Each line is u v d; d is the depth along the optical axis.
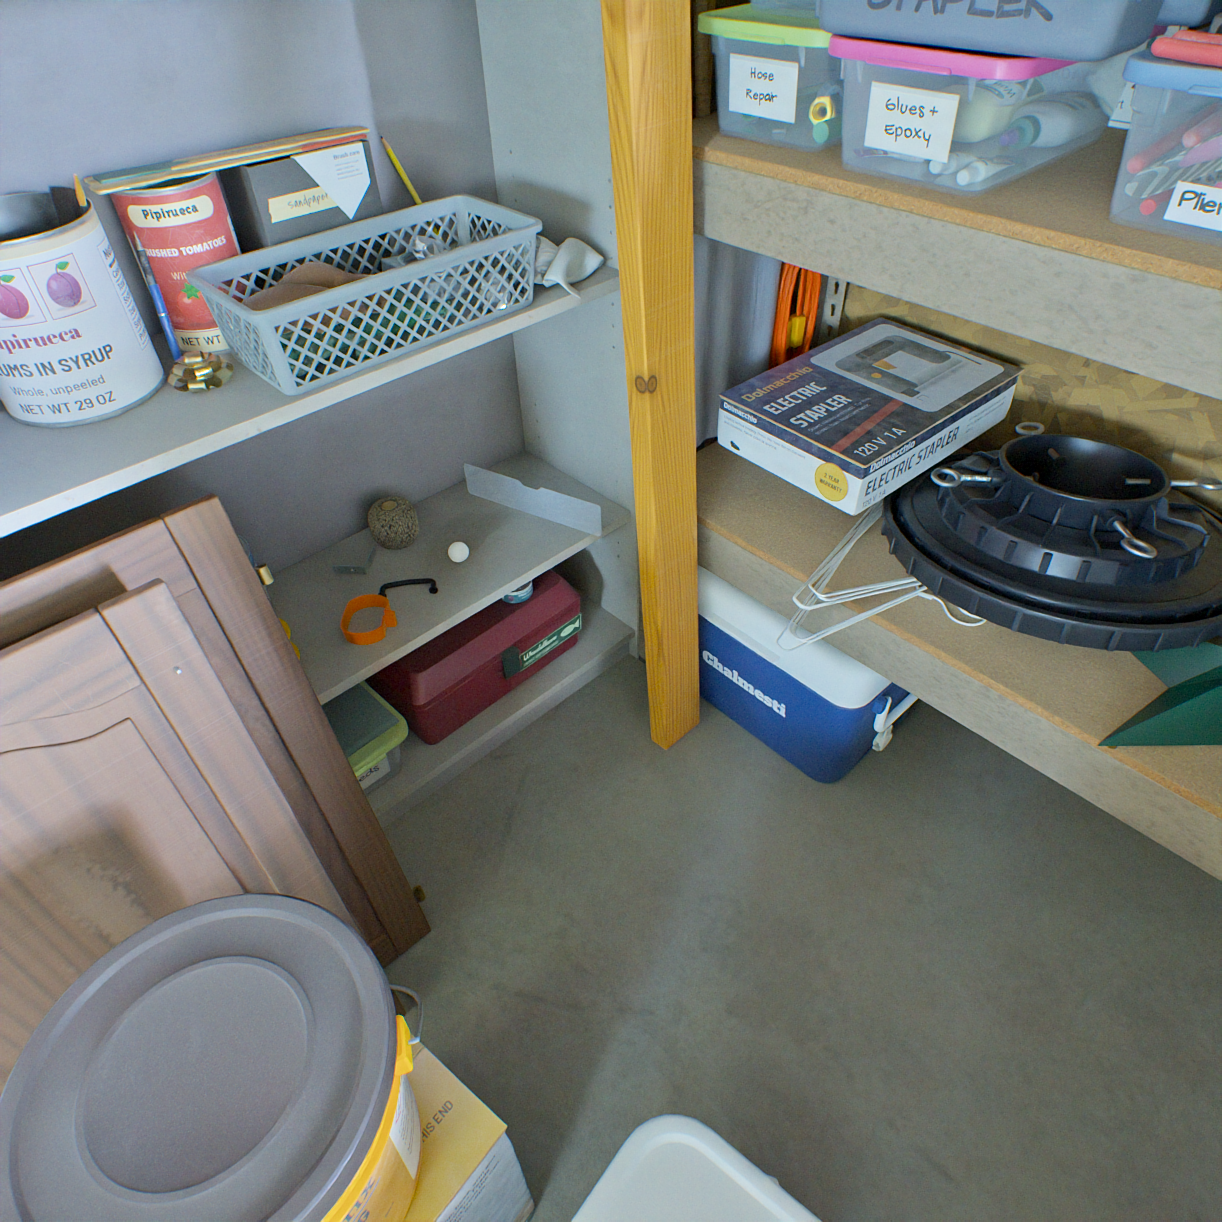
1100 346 0.733
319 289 0.882
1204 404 1.126
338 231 0.966
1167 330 0.690
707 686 1.488
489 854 1.306
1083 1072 1.059
